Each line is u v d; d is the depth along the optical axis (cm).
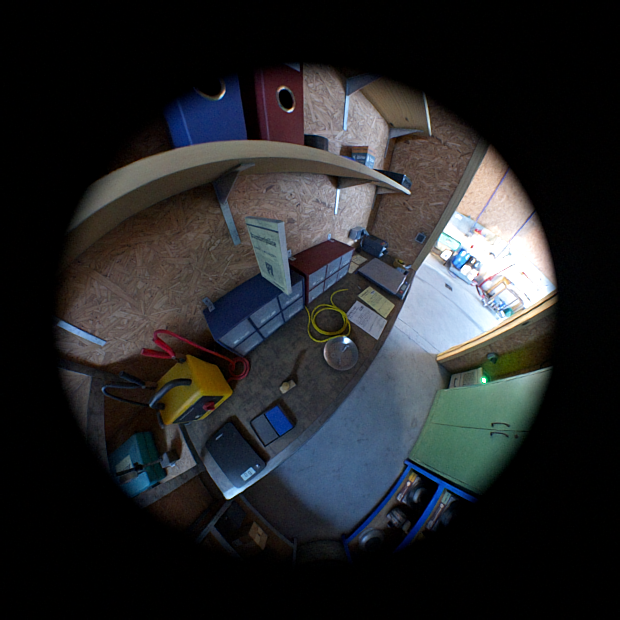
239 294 43.7
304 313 63.9
